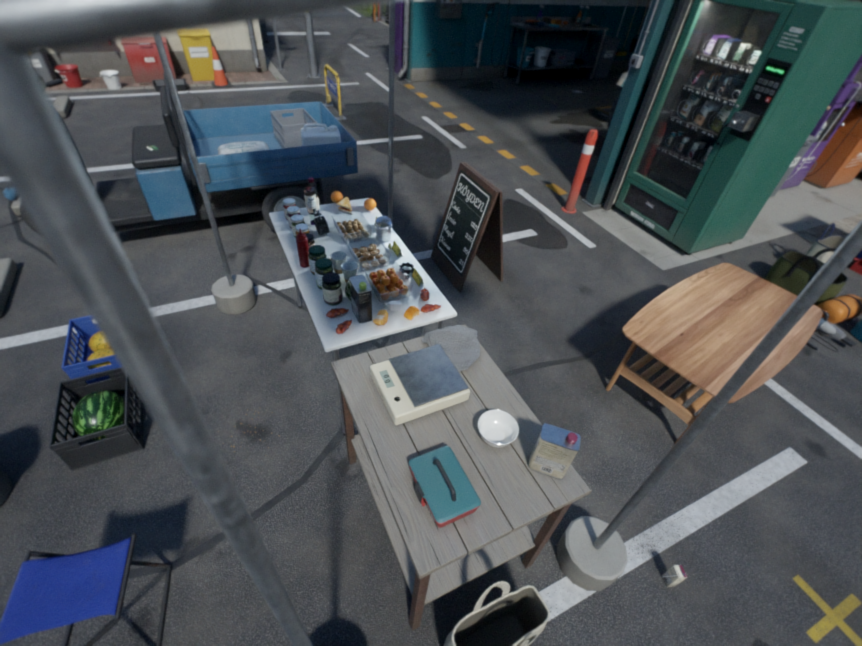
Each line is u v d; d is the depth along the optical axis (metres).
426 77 7.580
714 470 2.305
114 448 2.085
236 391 2.473
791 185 5.150
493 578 1.848
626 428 2.466
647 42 3.533
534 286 3.400
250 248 3.521
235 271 3.285
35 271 3.129
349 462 2.184
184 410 0.353
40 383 2.423
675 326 2.379
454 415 1.580
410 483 1.377
